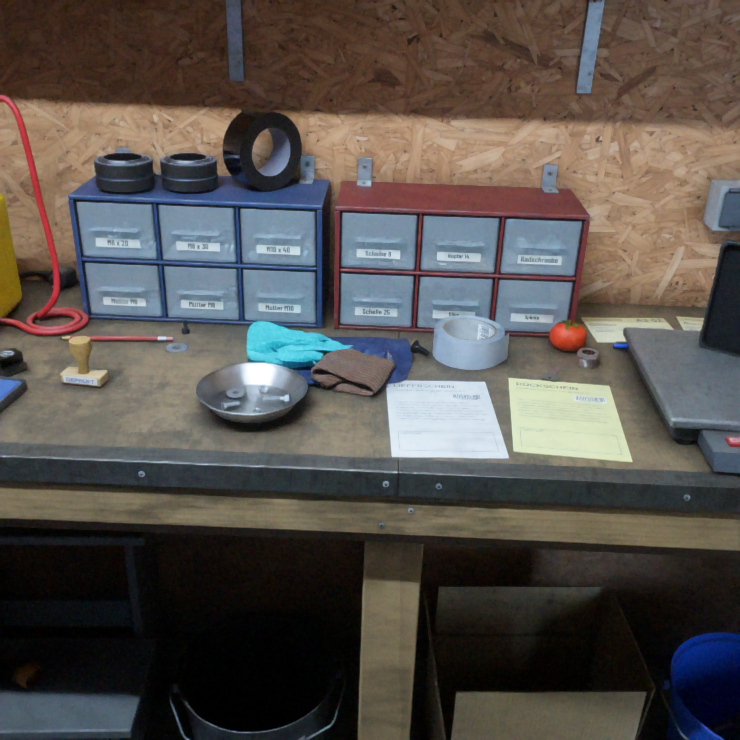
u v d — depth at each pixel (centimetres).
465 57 135.5
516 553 180.2
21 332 134.0
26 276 154.9
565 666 172.0
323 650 159.8
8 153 144.9
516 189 142.6
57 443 104.4
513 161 142.7
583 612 165.3
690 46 133.9
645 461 104.8
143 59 137.2
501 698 139.0
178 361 126.3
